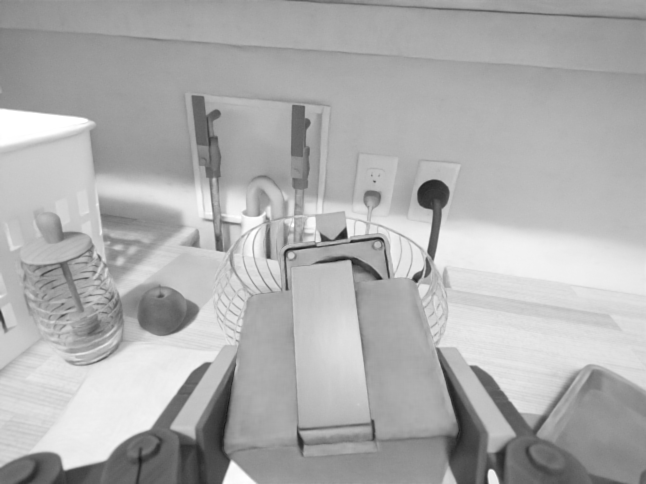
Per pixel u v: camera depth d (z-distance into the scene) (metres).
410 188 0.617
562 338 0.508
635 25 0.444
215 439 0.077
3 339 0.394
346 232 0.195
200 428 0.069
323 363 0.080
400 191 0.623
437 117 0.555
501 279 0.639
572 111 0.517
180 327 0.476
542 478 0.056
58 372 0.400
